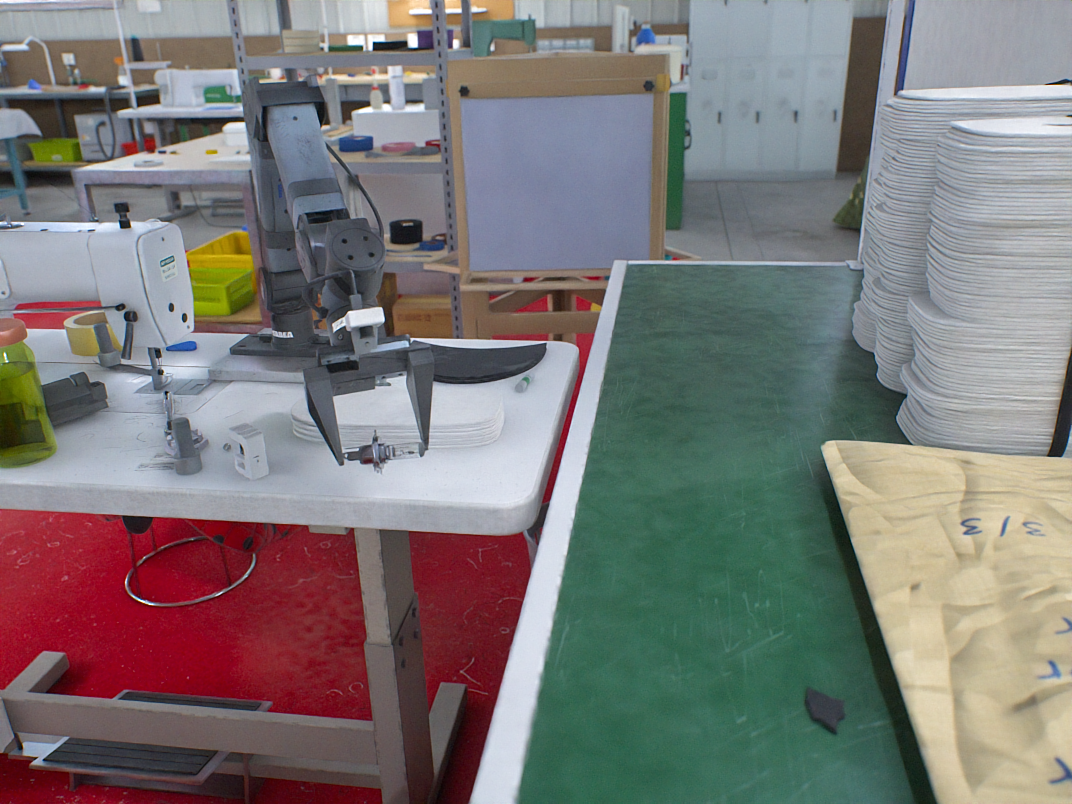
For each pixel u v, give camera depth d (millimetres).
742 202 6488
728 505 941
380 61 3009
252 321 3523
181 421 1043
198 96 6255
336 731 1357
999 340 968
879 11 7215
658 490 975
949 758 572
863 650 722
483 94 2530
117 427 1196
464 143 2595
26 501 1068
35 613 2098
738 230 5644
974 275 957
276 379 1329
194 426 1192
